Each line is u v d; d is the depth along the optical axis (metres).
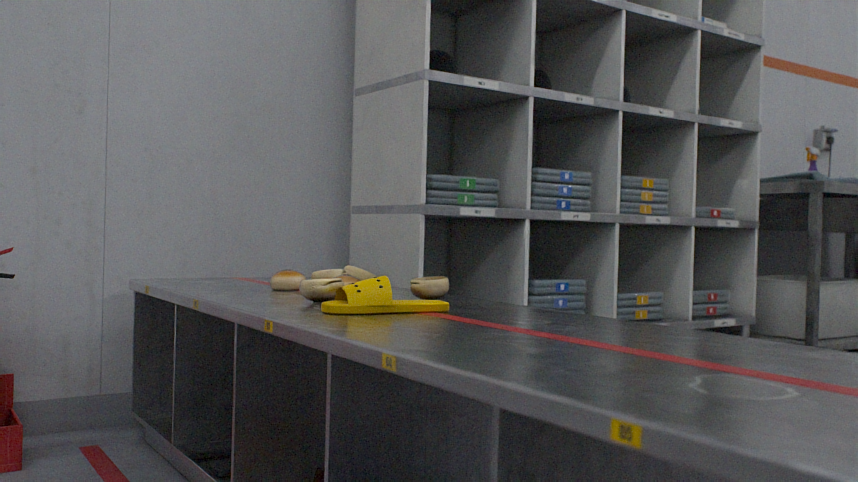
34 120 2.099
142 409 2.190
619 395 0.769
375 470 1.231
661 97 3.018
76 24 2.151
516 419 0.867
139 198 2.255
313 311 1.456
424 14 2.222
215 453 1.757
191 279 2.202
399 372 0.993
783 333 3.280
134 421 2.259
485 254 2.607
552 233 2.925
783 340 3.192
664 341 1.175
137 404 2.182
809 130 4.162
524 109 2.457
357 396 1.210
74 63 2.151
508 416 0.860
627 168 3.152
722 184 3.241
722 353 1.069
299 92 2.525
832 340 3.236
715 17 3.283
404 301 1.509
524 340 1.143
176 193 2.314
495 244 2.565
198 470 1.689
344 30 2.610
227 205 2.401
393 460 1.249
